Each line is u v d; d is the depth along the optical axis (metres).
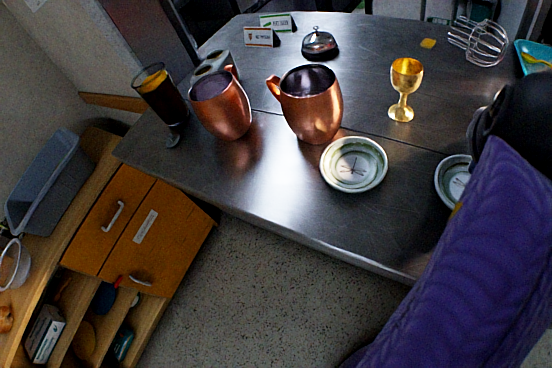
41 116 0.779
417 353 0.085
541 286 0.065
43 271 0.618
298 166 0.398
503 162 0.087
